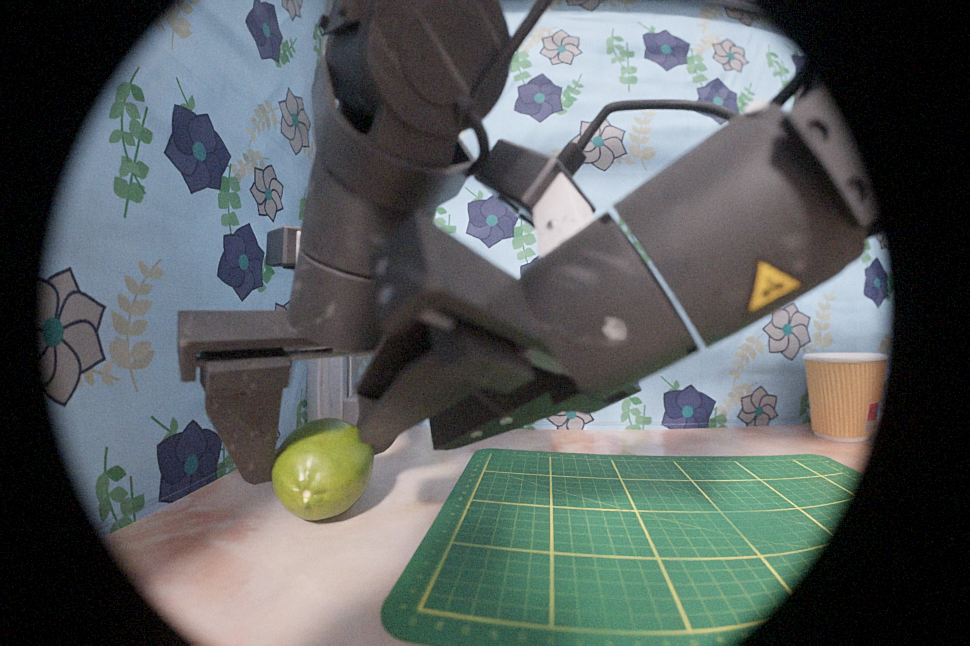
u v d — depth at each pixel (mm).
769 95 391
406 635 119
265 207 317
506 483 255
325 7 404
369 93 129
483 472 276
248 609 127
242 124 279
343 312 161
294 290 168
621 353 109
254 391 166
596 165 409
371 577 155
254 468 187
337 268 153
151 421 199
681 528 185
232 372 148
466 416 182
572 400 152
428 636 118
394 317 90
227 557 161
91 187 158
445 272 90
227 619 119
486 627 123
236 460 177
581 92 413
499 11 125
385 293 94
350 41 125
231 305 275
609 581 146
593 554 167
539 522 201
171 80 203
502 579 151
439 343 110
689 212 94
